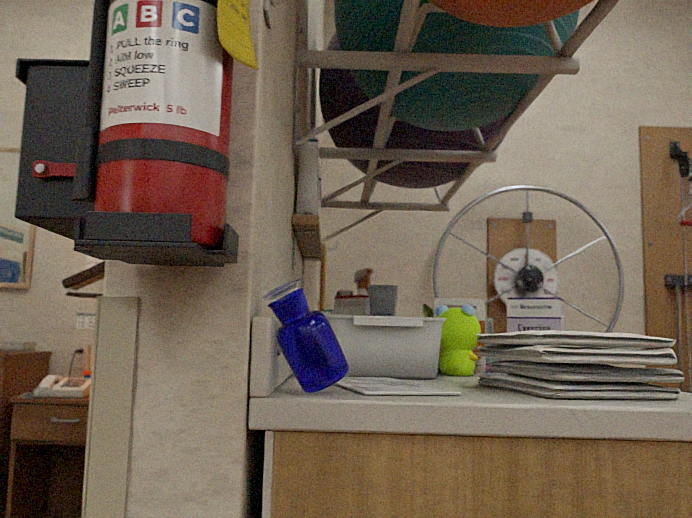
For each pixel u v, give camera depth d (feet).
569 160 10.633
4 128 10.706
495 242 10.394
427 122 4.792
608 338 2.260
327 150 5.699
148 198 1.623
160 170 1.636
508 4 2.994
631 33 10.911
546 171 10.609
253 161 2.039
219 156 1.745
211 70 1.736
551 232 10.414
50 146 2.203
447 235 10.100
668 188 10.505
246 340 1.969
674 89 10.786
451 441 1.960
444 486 1.943
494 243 10.392
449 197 7.561
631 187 10.574
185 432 1.932
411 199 10.551
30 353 9.433
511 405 1.958
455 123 4.737
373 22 4.316
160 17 1.683
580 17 10.948
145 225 1.579
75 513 9.678
